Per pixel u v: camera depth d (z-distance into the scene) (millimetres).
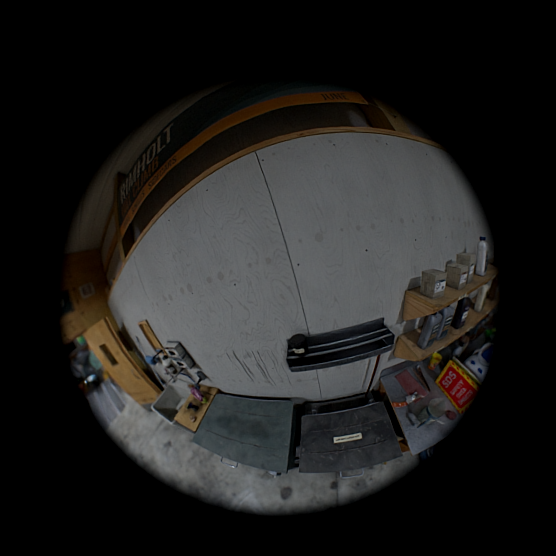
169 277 607
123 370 940
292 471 526
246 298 573
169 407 918
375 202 343
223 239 489
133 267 647
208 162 477
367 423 415
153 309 753
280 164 346
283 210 419
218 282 565
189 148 310
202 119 223
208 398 879
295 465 406
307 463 311
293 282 515
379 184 308
